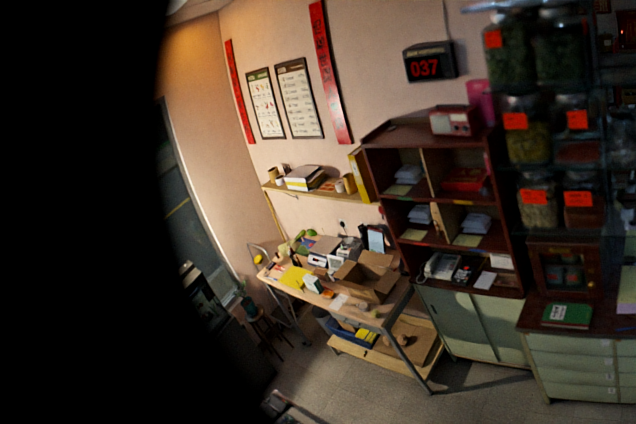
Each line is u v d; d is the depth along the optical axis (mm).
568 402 2120
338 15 1887
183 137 1715
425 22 1835
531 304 1930
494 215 2189
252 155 2488
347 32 1918
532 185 1897
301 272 2112
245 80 2203
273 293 2126
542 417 2005
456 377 2308
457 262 2223
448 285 2081
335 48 1967
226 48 2105
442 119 1777
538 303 1936
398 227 2070
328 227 2565
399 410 1947
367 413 1857
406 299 2167
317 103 2134
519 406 2090
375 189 1917
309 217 2580
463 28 1821
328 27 1924
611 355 1799
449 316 2227
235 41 2092
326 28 1918
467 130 1758
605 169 1965
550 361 1874
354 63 1983
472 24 1807
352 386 2065
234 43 2101
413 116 2044
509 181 1931
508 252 1914
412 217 2117
